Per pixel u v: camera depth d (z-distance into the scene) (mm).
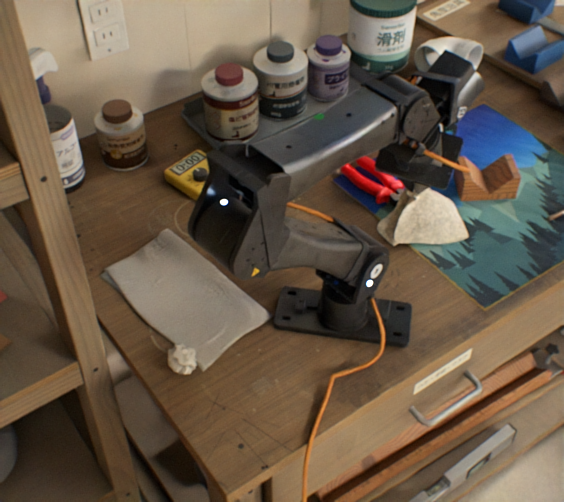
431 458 1729
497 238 1279
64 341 1126
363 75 1557
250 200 837
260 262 869
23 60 793
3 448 1331
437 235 1261
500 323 1178
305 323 1146
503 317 1172
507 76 1589
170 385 1087
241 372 1101
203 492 1687
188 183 1335
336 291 1111
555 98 1502
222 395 1076
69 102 1398
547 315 1308
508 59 1593
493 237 1280
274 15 1558
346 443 1131
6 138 861
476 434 1774
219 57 1536
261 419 1050
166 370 1104
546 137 1457
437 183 1094
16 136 837
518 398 1813
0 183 864
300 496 1142
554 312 1319
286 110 1469
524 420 1809
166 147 1438
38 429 1423
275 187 814
